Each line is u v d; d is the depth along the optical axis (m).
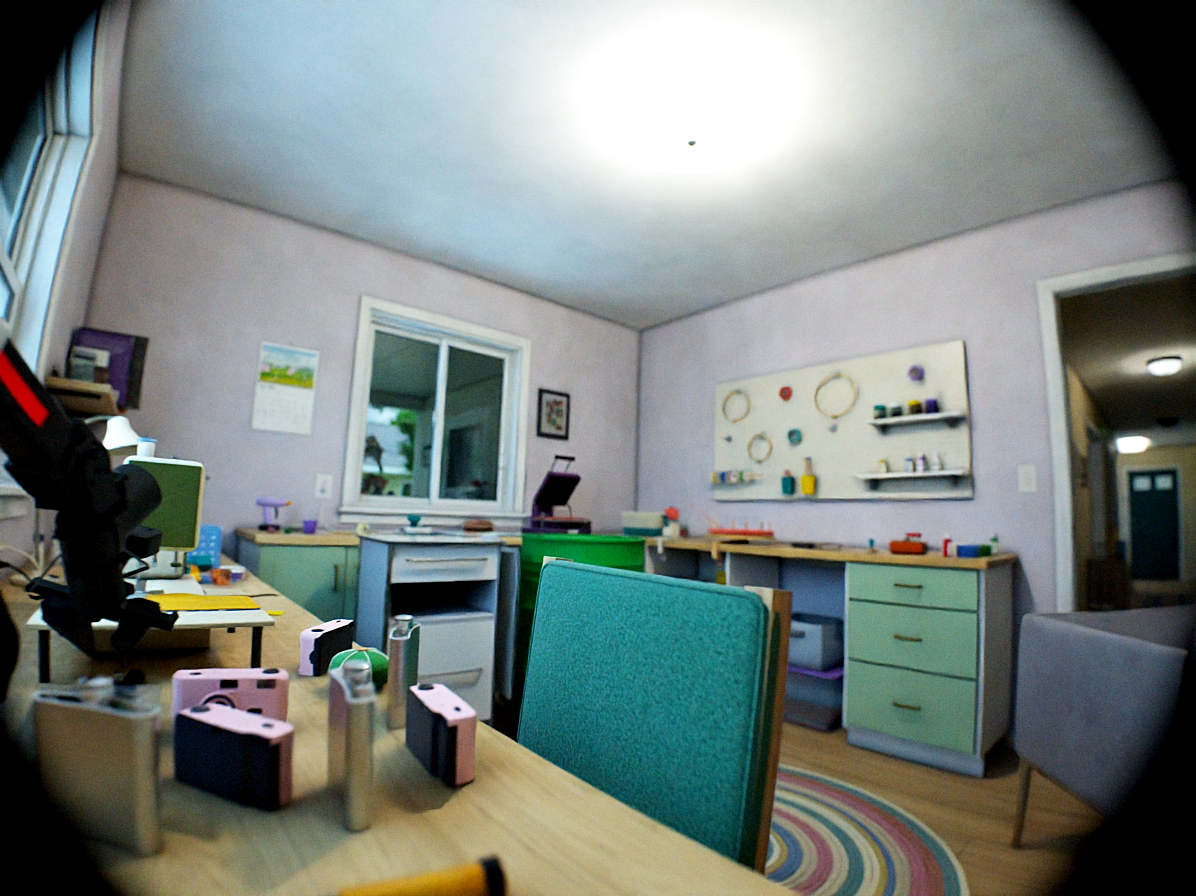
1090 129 1.818
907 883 1.373
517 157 2.330
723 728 0.541
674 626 0.619
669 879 0.346
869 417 2.989
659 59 1.766
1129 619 1.481
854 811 1.810
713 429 3.817
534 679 0.809
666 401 4.177
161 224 2.444
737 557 3.048
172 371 2.453
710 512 3.761
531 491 3.694
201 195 2.563
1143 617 1.477
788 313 3.470
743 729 0.527
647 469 4.250
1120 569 4.532
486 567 2.136
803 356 3.361
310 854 0.346
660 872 0.354
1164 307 3.273
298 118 2.063
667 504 4.059
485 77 1.869
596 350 4.161
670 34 1.659
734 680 0.546
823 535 3.143
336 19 1.598
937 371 2.738
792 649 2.802
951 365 2.688
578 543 2.375
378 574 2.013
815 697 3.045
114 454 1.287
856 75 1.761
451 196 2.641
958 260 2.721
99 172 1.842
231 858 0.327
